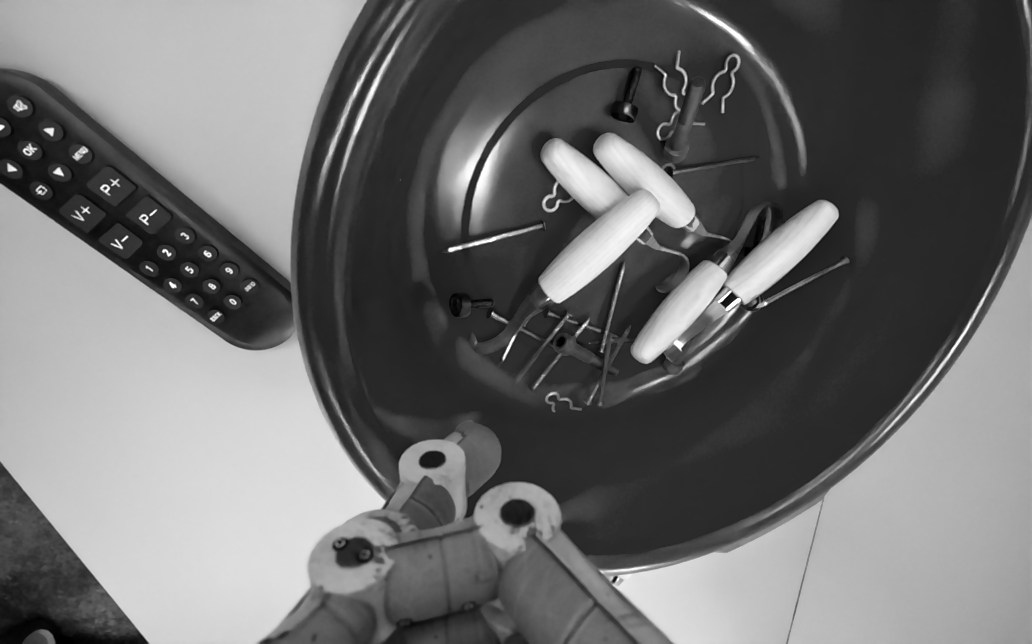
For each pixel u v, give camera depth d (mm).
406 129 258
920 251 312
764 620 684
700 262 388
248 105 268
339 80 159
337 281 182
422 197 311
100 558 364
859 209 341
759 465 350
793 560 634
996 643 422
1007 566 399
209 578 398
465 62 279
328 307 184
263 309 297
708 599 620
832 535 589
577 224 346
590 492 343
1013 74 234
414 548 118
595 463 368
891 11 250
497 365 381
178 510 364
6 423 305
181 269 273
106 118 254
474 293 350
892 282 329
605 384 418
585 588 108
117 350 304
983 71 243
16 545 1142
